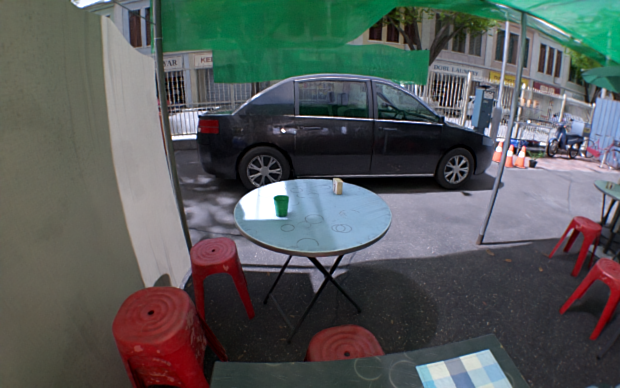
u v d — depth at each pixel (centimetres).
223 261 135.3
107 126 96.4
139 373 72.1
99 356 78.7
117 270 102.8
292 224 115.7
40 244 59.7
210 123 295.2
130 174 117.3
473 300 161.1
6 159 47.7
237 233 244.5
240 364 54.2
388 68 532.2
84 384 67.5
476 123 570.0
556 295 152.9
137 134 121.5
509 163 474.4
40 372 49.5
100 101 90.0
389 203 309.6
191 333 80.4
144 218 130.9
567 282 163.4
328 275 127.1
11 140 49.1
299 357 128.5
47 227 63.2
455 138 319.7
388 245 228.2
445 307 157.8
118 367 88.6
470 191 348.7
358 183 370.3
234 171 313.2
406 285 180.1
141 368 71.2
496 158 511.5
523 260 197.3
